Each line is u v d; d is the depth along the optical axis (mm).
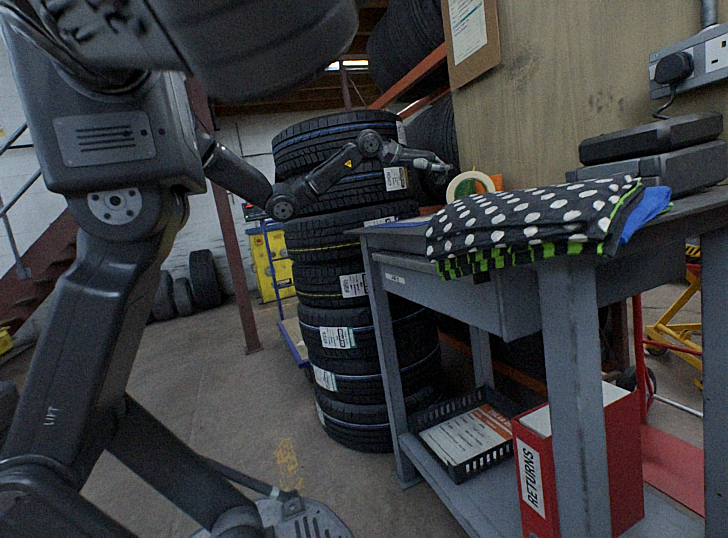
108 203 447
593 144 593
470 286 617
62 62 330
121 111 425
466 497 877
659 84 628
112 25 188
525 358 1330
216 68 148
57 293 454
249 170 839
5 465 450
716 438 629
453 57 1130
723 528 648
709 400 628
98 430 553
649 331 1657
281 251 4027
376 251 965
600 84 760
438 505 1078
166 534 1144
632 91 706
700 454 1087
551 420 500
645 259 659
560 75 839
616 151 562
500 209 443
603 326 1462
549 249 379
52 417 464
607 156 577
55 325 456
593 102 781
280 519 845
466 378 1761
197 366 2534
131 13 175
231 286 4851
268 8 130
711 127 531
